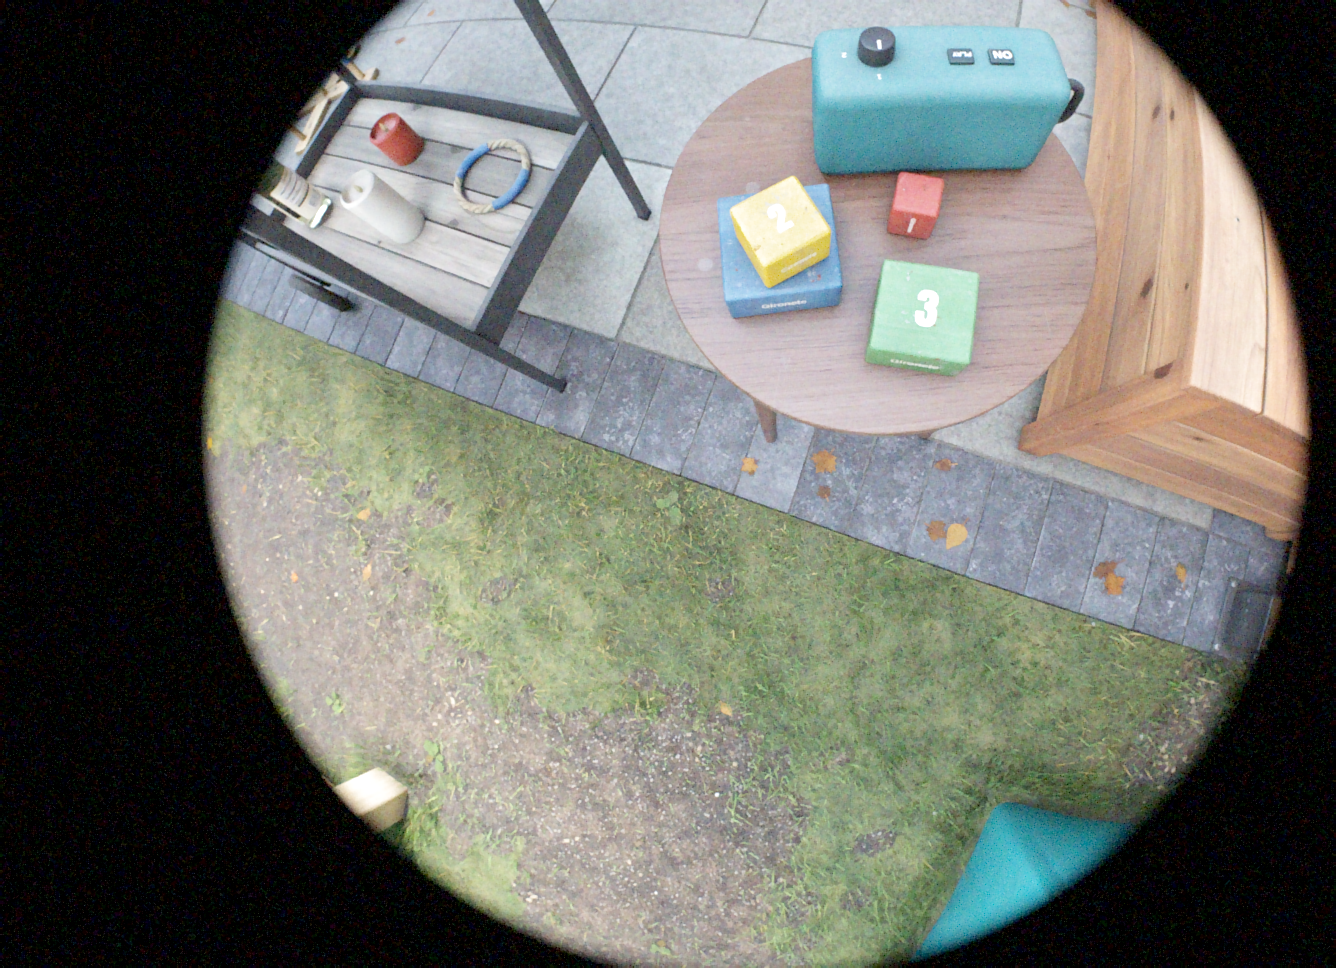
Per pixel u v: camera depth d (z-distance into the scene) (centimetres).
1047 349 40.2
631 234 98.7
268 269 111.7
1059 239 41.7
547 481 91.1
